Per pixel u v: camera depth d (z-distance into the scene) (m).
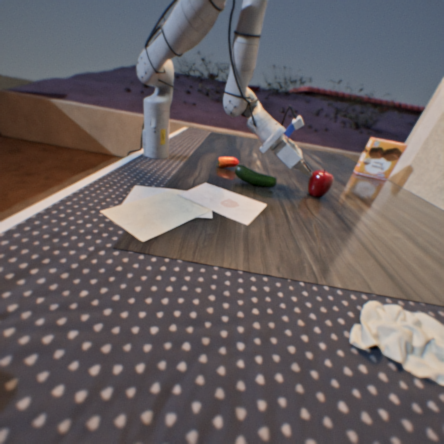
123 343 0.236
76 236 0.374
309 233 0.508
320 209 0.644
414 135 1.147
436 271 0.452
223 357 0.239
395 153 1.037
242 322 0.281
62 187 2.161
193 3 0.501
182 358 0.232
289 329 0.282
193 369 0.224
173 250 0.379
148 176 0.663
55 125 3.060
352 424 0.205
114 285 0.299
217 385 0.215
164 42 0.593
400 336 0.270
